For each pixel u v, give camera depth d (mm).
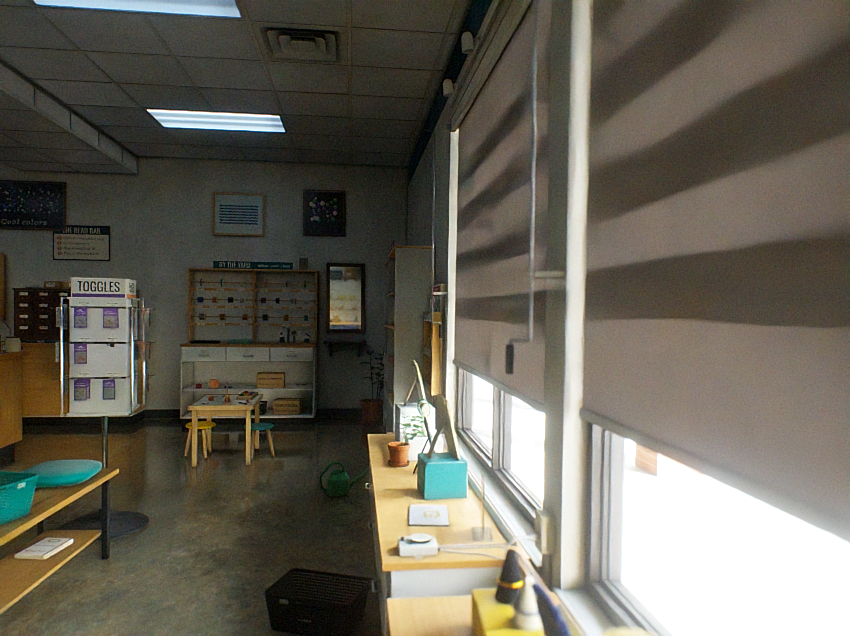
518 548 2240
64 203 7113
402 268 4930
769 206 1046
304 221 7417
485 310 3269
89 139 5910
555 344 2003
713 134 1211
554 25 2047
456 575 2135
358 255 7519
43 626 2543
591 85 1846
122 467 5055
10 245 7081
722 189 1180
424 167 5805
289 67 4488
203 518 3864
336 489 4324
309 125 5906
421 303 4954
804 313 959
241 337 7374
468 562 2126
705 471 1203
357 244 7515
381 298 7563
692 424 1271
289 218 7418
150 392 7290
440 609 1777
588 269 1848
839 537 871
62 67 4545
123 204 7205
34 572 2715
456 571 2134
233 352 6875
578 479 1924
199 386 6950
